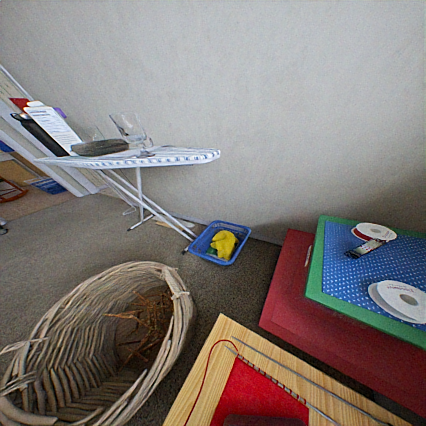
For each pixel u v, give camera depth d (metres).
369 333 0.345
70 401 0.350
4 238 1.473
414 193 0.438
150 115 0.642
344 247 0.381
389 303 0.246
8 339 0.690
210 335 0.344
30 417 0.272
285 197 0.668
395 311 0.246
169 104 0.562
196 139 0.634
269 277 0.818
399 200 0.471
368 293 0.282
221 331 0.349
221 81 0.432
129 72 0.533
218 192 0.861
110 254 1.112
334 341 0.377
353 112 0.363
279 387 0.267
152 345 0.536
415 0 0.235
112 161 0.446
